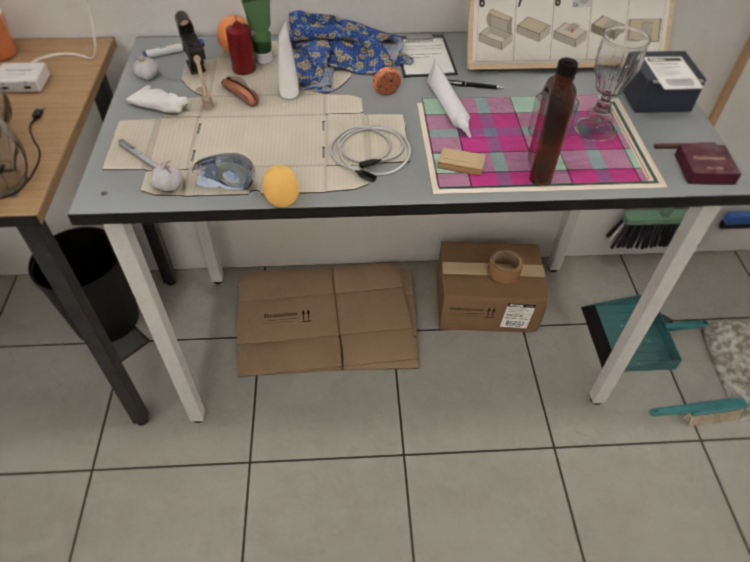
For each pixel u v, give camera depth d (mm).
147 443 1625
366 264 2050
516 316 1816
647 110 1240
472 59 1324
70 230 1744
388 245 1997
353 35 1329
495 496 1545
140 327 1869
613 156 1151
